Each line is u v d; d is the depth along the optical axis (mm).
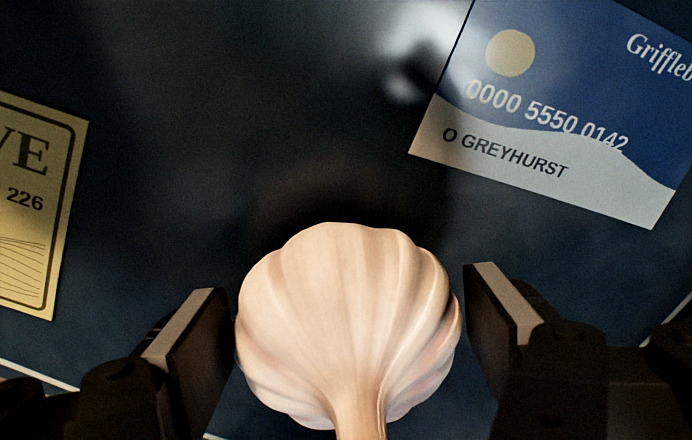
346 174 131
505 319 90
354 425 97
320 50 116
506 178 136
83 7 106
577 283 157
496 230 144
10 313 142
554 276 155
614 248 152
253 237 137
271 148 126
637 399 72
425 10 114
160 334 98
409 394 114
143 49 112
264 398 120
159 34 111
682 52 123
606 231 149
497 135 130
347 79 119
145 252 136
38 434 74
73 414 79
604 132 132
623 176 139
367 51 117
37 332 146
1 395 74
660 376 72
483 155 132
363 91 121
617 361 79
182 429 92
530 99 126
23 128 116
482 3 114
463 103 125
